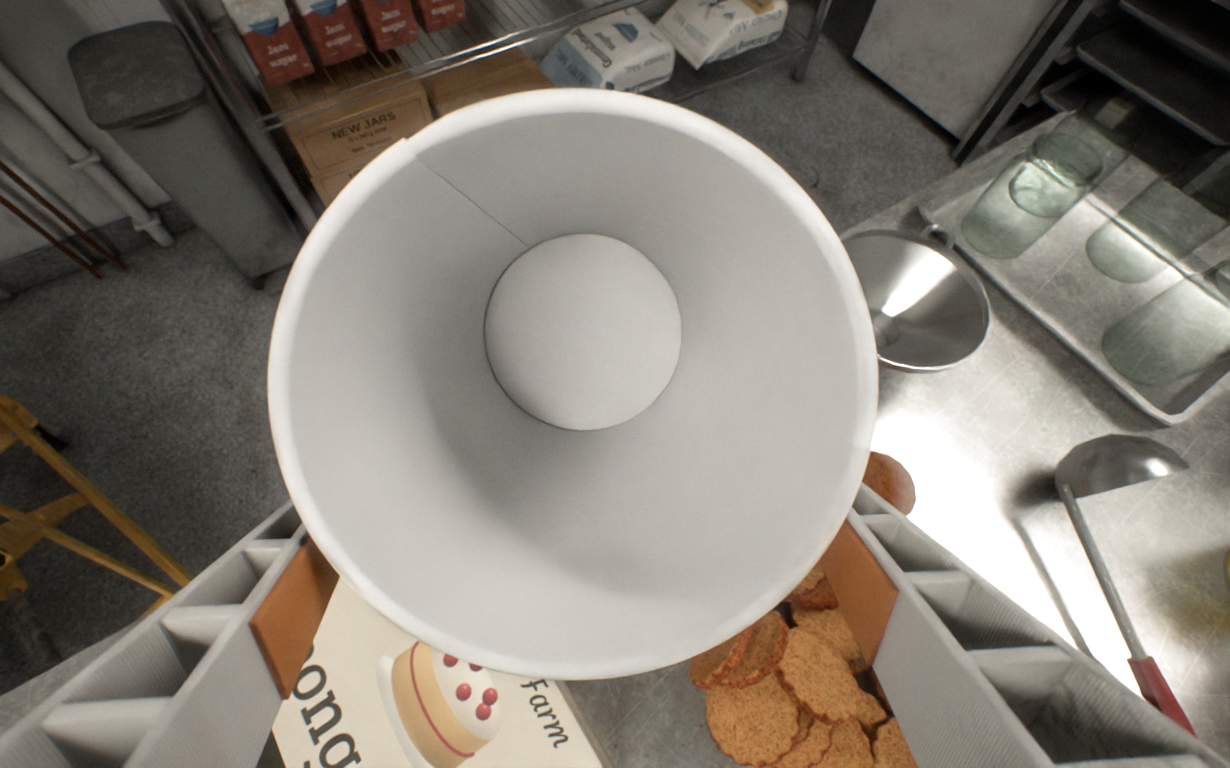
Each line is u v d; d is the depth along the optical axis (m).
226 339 1.508
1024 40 1.632
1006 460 0.468
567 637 0.085
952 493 0.453
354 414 0.086
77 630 1.174
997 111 1.823
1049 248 0.578
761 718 0.342
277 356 0.068
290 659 0.070
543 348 0.155
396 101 1.373
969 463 0.466
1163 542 0.442
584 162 0.085
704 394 0.133
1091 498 0.456
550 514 0.117
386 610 0.076
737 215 0.083
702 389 0.135
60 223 1.483
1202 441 0.484
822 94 2.091
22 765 0.051
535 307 0.153
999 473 0.463
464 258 0.114
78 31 1.218
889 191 1.870
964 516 0.445
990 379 0.504
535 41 1.846
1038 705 0.062
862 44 2.065
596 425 0.160
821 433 0.084
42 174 1.379
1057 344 0.525
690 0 1.892
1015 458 0.470
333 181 1.449
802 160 1.922
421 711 0.280
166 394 1.427
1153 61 1.557
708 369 0.134
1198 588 0.426
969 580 0.069
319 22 1.171
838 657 0.371
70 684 0.055
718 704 0.359
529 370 0.156
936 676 0.062
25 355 1.462
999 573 0.425
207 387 1.441
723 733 0.347
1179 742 0.050
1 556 0.666
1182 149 1.587
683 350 0.156
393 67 1.427
